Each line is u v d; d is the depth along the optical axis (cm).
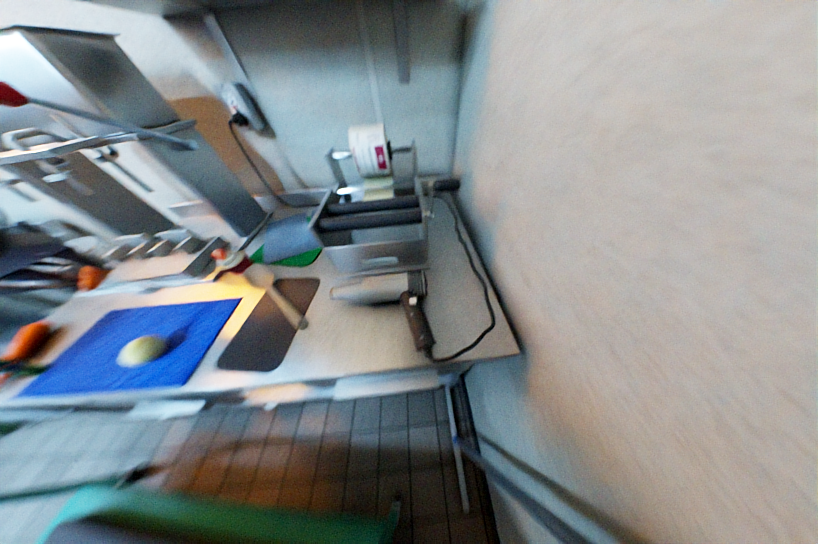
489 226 44.4
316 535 56.7
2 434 90.2
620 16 14.0
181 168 42.3
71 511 60.5
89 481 66.9
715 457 11.4
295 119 55.8
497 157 36.8
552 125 22.3
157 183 65.4
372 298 35.6
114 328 38.3
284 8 39.9
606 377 18.8
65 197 43.7
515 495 29.7
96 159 36.6
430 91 53.9
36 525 70.0
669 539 14.0
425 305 38.9
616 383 17.8
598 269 18.6
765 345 9.3
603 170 17.1
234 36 42.1
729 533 10.7
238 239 57.6
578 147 19.3
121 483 74.6
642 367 15.4
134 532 53.6
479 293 40.2
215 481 79.8
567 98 19.8
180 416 97.2
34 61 26.3
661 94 12.4
